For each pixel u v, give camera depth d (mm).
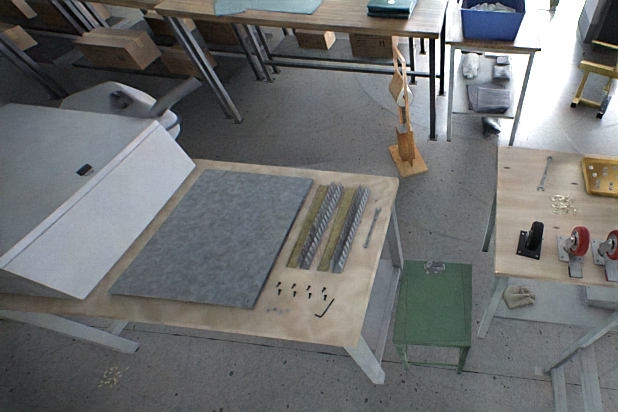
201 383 1592
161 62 2922
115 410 1527
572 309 1532
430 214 2225
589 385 1156
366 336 1560
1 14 3268
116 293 991
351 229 1111
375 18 2044
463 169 2481
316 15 2052
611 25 3449
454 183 2395
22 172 987
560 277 1066
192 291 996
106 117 1147
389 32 1978
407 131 2215
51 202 925
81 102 2290
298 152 2560
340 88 3086
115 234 1057
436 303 1300
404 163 2485
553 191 1285
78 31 2987
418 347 1712
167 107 2307
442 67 2832
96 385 1587
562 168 1361
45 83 2795
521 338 1749
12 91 2909
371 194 1257
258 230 1131
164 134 1183
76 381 1597
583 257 1112
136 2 2079
